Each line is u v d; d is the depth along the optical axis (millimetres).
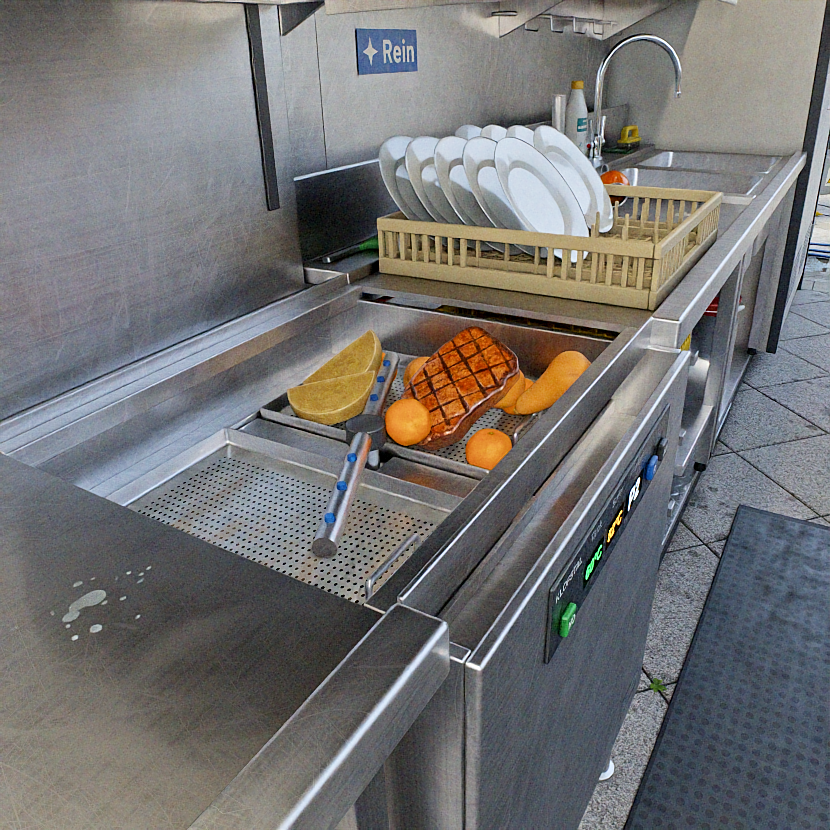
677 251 1130
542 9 1880
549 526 809
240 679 455
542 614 587
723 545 1927
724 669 1529
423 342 1192
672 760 1334
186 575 551
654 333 996
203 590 534
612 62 2782
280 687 448
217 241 1092
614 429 1009
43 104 812
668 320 979
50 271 867
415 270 1259
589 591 707
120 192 928
